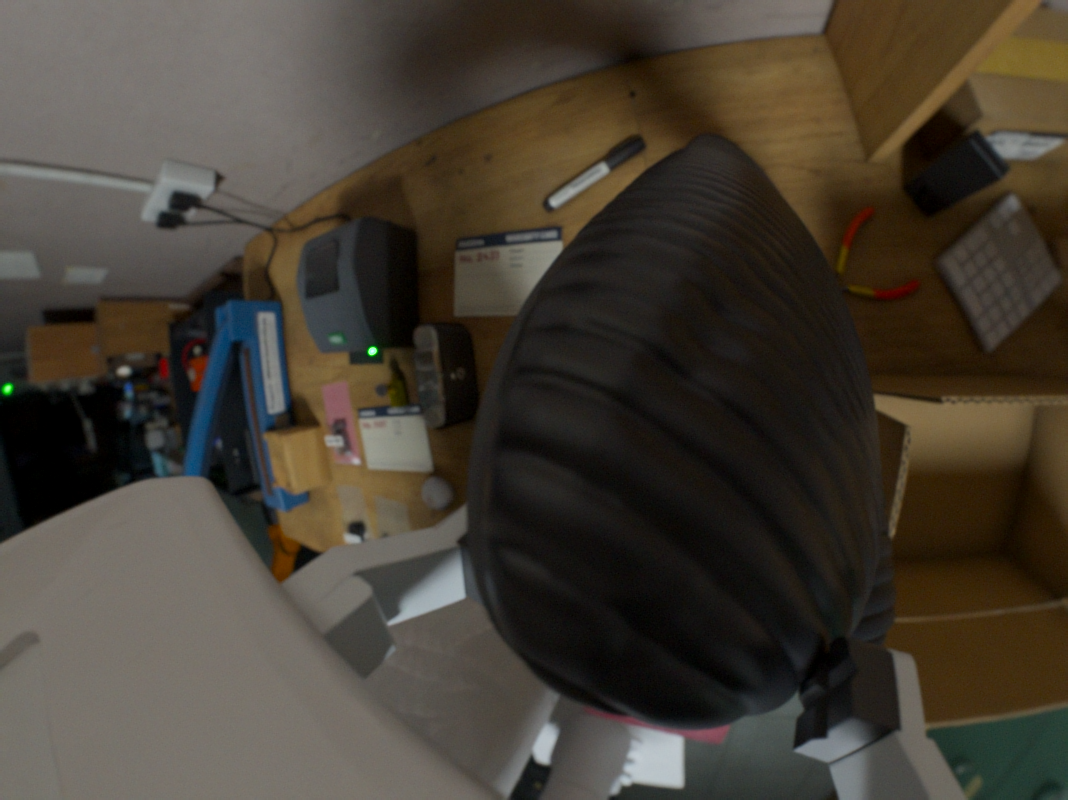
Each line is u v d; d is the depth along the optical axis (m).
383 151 0.519
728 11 0.248
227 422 0.827
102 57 0.159
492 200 0.447
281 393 0.676
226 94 0.293
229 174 0.461
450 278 0.490
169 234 0.585
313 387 0.662
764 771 1.111
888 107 0.188
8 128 0.149
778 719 1.082
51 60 0.124
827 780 0.957
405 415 0.556
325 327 0.455
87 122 0.221
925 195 0.215
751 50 0.279
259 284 0.724
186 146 0.353
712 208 0.073
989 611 0.159
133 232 0.516
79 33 0.121
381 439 0.588
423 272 0.509
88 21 0.117
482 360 0.485
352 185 0.555
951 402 0.114
